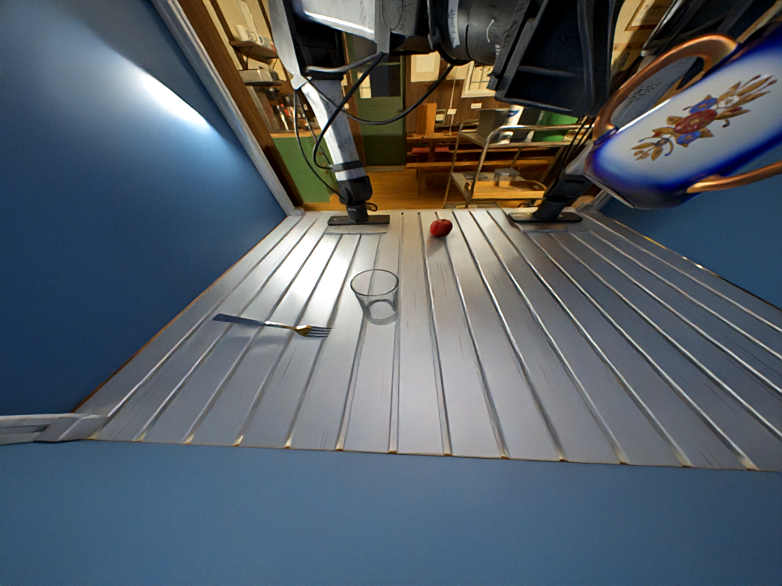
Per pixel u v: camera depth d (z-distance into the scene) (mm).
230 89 1680
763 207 336
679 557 73
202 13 1379
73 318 241
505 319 322
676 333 293
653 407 224
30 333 214
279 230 597
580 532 86
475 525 89
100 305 263
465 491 122
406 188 3148
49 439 200
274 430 219
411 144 3998
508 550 74
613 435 206
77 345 244
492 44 175
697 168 137
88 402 247
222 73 1598
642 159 146
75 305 243
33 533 75
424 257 482
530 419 219
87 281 252
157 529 79
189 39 343
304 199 2761
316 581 59
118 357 280
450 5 176
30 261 213
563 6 139
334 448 206
